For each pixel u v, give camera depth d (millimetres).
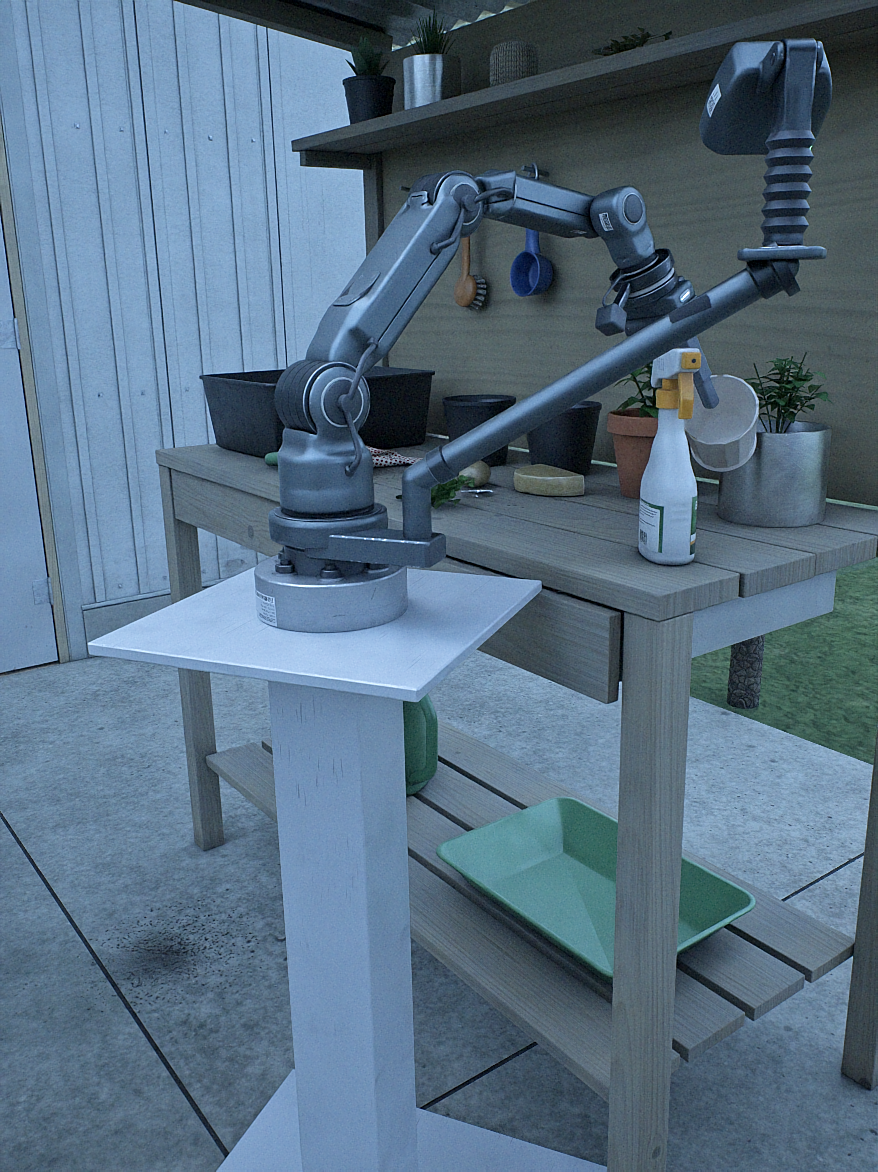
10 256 2985
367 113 1889
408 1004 1148
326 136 1916
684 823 2254
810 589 1248
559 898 1600
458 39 1835
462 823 1848
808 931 1510
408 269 936
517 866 1683
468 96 1576
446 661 855
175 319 3314
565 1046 1292
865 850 1429
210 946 1864
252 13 1876
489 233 1860
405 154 2020
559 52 1645
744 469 1240
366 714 980
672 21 1461
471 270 1920
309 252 3544
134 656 904
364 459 942
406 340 2129
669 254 1073
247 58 3275
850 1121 1444
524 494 1474
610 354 812
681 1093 1501
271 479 1639
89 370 3186
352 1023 1070
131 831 2272
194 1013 1691
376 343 926
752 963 1442
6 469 3107
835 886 2006
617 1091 1173
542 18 1662
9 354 3044
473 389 1978
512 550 1159
